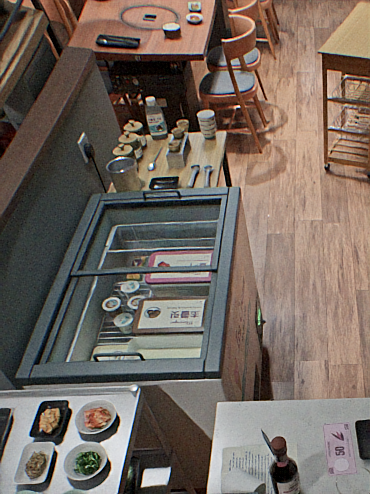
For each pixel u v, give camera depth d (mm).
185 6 3544
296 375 2573
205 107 3522
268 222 3293
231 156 3765
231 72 3290
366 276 2997
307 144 3859
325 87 3130
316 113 4159
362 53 2918
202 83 3504
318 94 4372
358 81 3395
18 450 1339
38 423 1372
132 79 3268
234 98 3450
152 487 1664
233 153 3790
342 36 3073
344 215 3335
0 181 1545
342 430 1289
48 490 1272
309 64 4762
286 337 2721
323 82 3108
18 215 1533
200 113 2284
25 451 1315
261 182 3559
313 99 4313
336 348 2677
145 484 1670
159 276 1878
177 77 3264
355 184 3542
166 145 2332
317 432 1287
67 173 1848
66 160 1840
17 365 1524
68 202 1857
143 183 2147
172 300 1806
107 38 3141
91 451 1307
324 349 2673
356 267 3042
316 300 2883
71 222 1883
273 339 2713
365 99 3349
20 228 1543
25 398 1437
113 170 2065
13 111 1942
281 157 3750
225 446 1264
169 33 3200
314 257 3095
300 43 5073
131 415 1402
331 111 4179
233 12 3424
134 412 1381
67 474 1268
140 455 1732
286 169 3654
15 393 1431
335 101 3203
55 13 3424
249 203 3414
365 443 1261
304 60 4819
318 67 4719
